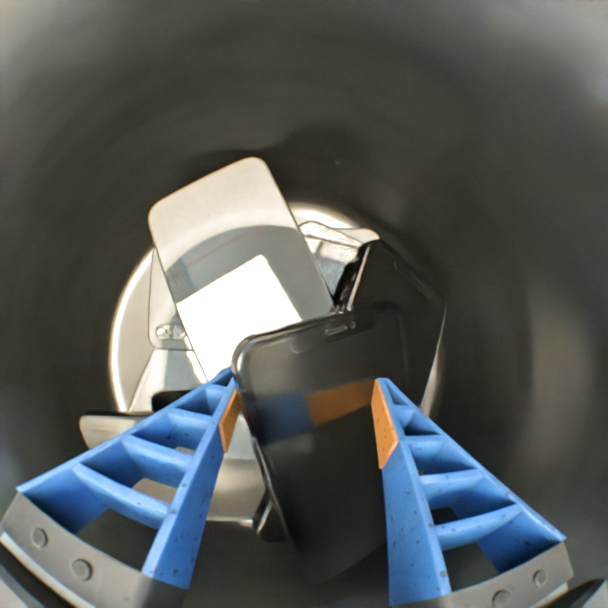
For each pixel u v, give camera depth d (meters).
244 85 0.081
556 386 0.068
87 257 0.127
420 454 0.065
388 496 0.060
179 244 0.120
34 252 0.090
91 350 0.152
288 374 0.078
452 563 0.072
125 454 0.052
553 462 0.059
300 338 0.079
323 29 0.052
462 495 0.053
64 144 0.069
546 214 0.058
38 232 0.087
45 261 0.099
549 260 0.065
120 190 0.114
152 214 0.121
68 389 0.128
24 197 0.069
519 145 0.052
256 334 0.075
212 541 0.135
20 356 0.093
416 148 0.087
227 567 0.115
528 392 0.083
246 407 0.072
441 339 0.153
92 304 0.146
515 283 0.085
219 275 0.119
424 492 0.051
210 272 0.119
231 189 0.122
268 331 0.077
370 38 0.051
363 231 0.149
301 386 0.080
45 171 0.070
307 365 0.081
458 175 0.083
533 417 0.077
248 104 0.091
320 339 0.083
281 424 0.076
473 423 0.117
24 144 0.051
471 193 0.084
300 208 0.164
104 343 0.164
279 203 0.121
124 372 0.170
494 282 0.098
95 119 0.070
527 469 0.071
